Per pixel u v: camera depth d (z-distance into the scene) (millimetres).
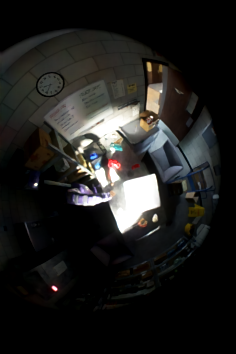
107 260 957
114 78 501
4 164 1005
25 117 651
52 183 900
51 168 1324
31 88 413
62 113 806
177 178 1066
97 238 1631
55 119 841
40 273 408
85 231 1974
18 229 1051
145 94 690
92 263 1501
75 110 828
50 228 1308
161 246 779
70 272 699
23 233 951
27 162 686
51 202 2059
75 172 1403
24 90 393
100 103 820
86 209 2149
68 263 856
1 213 1016
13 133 721
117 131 1450
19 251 797
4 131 623
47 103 636
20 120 646
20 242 976
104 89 639
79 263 996
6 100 365
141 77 408
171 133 1166
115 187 1150
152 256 775
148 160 1239
